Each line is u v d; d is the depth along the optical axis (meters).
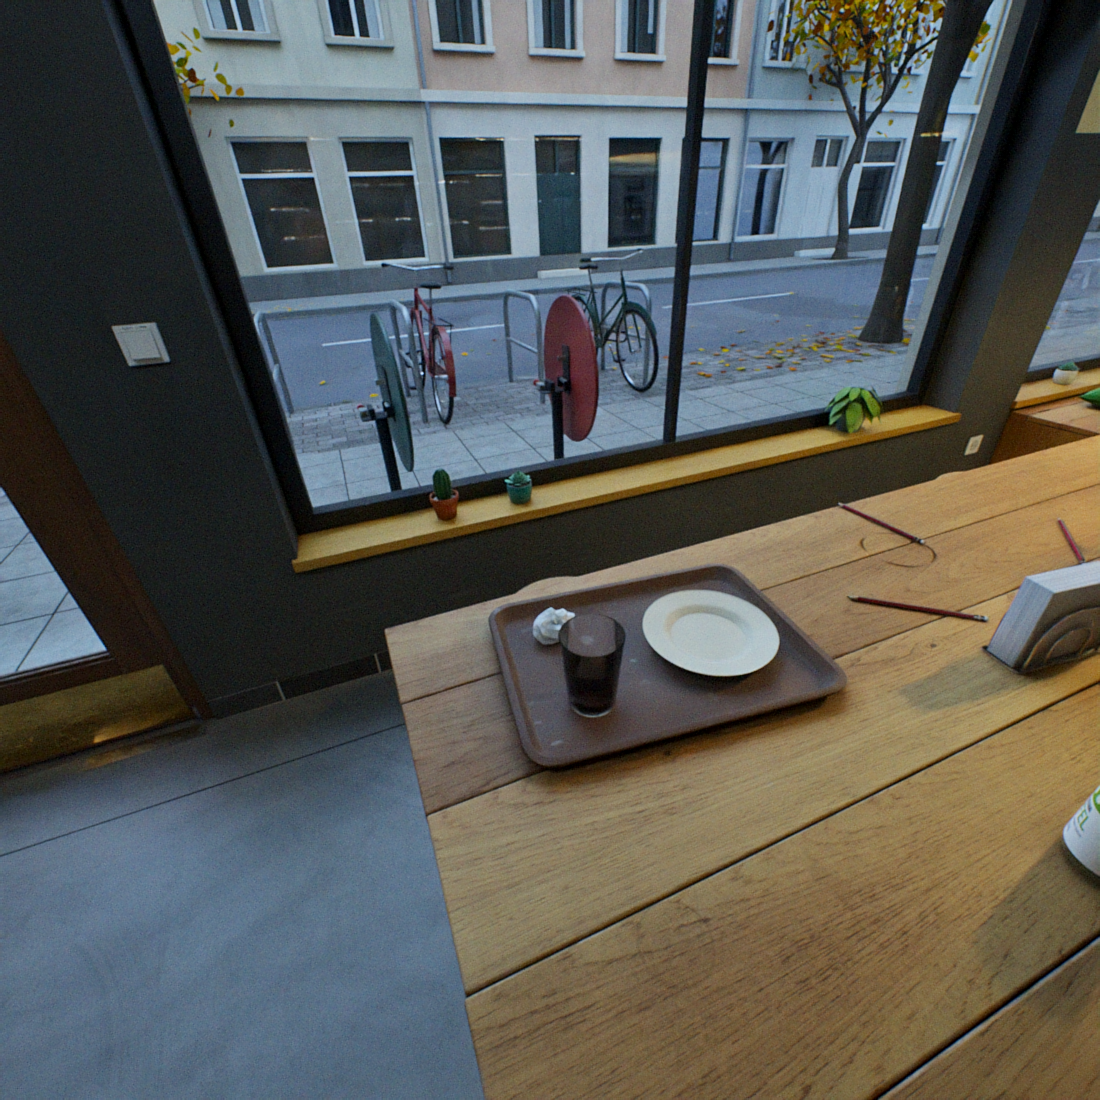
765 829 0.536
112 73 0.949
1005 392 2.376
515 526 1.733
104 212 1.029
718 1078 0.383
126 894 1.229
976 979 0.425
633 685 0.706
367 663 1.771
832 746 0.615
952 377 2.287
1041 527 1.006
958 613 0.795
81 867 1.287
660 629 0.776
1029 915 0.462
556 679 0.721
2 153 0.945
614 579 0.922
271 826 1.355
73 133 0.966
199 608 1.469
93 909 1.204
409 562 1.649
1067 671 0.697
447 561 1.699
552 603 0.848
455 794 0.585
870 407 2.066
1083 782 0.564
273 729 1.623
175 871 1.269
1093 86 1.763
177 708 1.626
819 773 0.587
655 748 0.624
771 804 0.558
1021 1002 0.411
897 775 0.580
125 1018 1.031
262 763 1.520
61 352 1.104
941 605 0.824
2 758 1.496
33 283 1.039
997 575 0.883
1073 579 0.656
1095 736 0.612
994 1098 0.368
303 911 1.181
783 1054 0.392
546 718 0.665
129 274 1.086
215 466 1.315
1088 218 2.050
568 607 0.853
